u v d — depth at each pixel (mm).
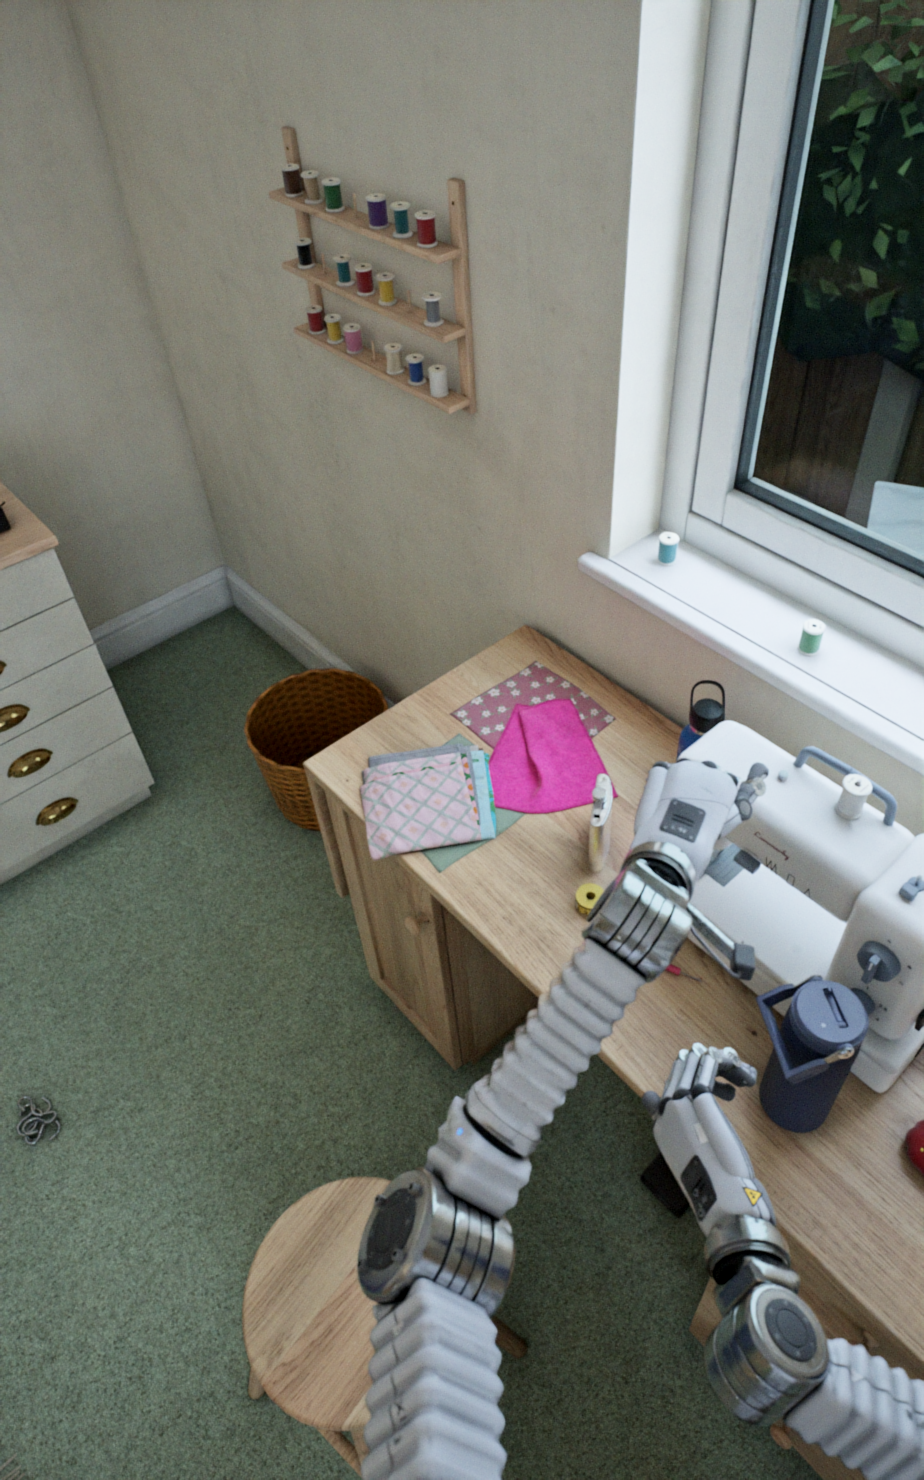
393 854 1414
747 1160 790
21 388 2315
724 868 1279
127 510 2670
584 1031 748
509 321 1441
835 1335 1134
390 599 2225
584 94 1141
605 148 1157
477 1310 685
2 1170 1845
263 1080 1951
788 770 1133
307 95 1537
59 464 2473
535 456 1555
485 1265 704
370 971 2011
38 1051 2015
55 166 2125
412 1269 679
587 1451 1505
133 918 2240
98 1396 1582
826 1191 1066
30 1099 1923
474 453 1680
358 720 2521
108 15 1881
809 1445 1390
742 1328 678
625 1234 1722
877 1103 1133
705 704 1379
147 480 2665
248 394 2256
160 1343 1631
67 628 2035
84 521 2600
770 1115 1116
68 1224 1771
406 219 1448
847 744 1346
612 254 1230
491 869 1393
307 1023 2035
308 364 1969
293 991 2090
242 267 1977
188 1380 1592
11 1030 2051
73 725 2170
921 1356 955
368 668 2531
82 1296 1686
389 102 1402
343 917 2219
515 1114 742
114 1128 1893
